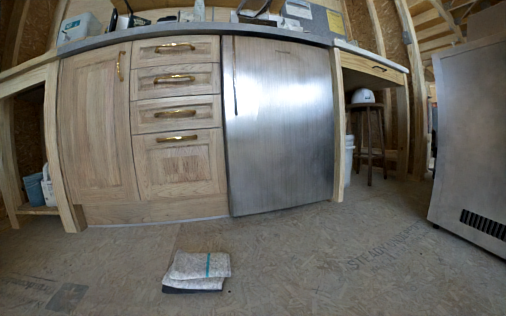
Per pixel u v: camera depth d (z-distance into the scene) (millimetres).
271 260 500
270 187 758
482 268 209
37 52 566
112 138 576
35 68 358
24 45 423
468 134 335
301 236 623
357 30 1467
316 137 792
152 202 714
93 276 335
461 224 355
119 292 312
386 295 292
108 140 569
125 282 354
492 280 158
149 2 849
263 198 756
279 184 769
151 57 577
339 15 1408
